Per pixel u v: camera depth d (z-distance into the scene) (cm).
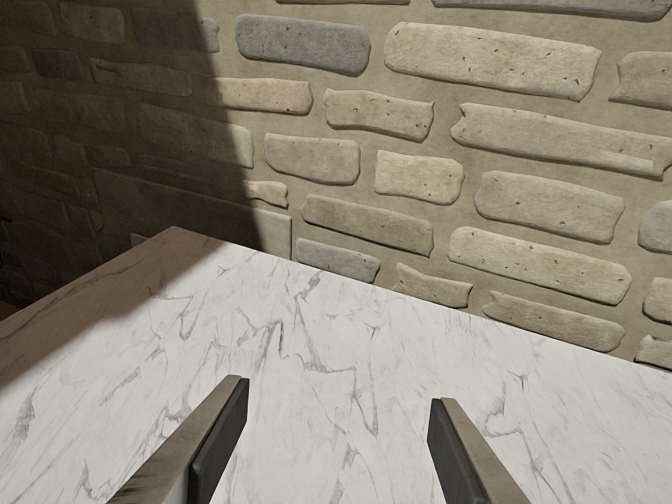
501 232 72.2
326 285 73.9
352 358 58.7
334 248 88.4
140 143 99.0
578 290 70.7
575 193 64.1
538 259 71.1
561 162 63.5
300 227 90.2
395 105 69.4
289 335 62.1
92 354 56.6
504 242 72.3
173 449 6.6
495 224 71.9
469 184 70.9
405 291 85.3
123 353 57.1
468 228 74.1
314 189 84.4
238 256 80.7
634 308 68.8
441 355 60.3
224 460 7.8
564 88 58.7
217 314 65.4
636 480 45.4
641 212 62.1
